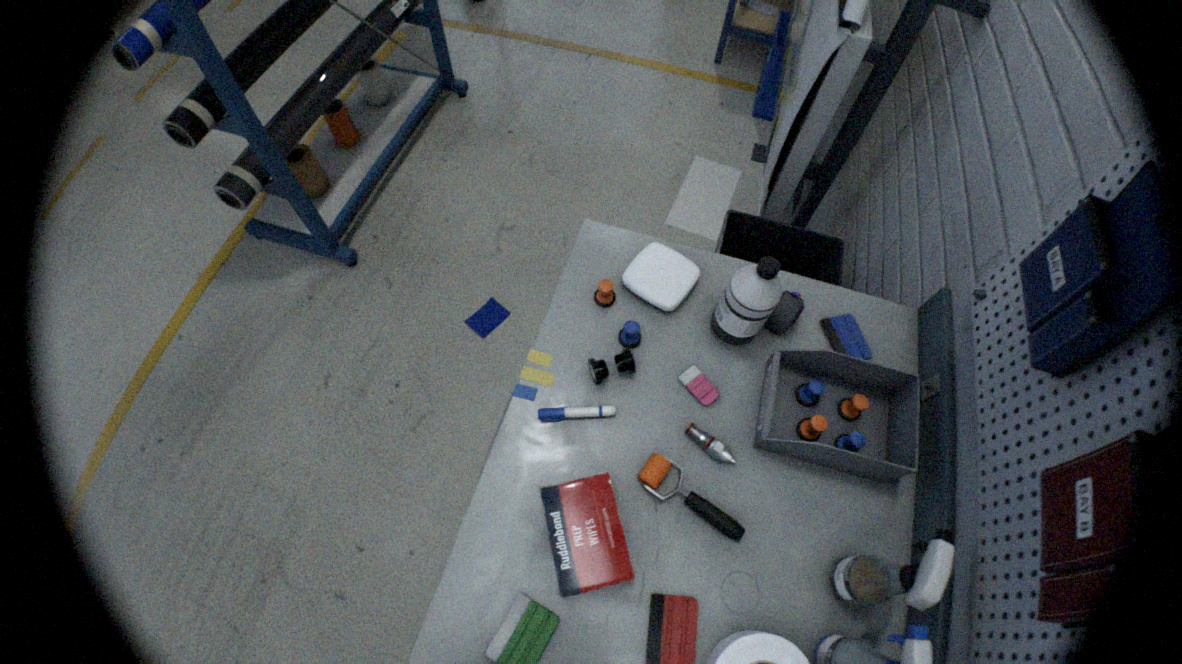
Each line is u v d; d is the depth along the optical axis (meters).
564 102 2.562
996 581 0.585
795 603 0.749
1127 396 0.466
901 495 0.833
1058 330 0.540
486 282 2.037
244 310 1.926
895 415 0.869
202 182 2.230
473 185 2.274
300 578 1.495
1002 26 0.923
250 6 2.950
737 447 0.863
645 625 0.728
